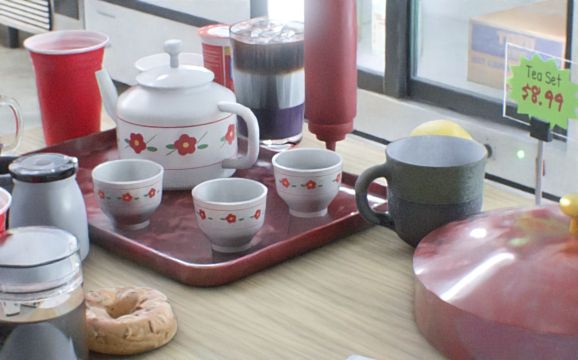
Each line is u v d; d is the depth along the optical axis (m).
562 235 1.070
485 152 1.229
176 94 1.365
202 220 1.224
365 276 1.196
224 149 1.387
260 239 1.266
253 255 1.191
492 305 1.003
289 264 1.223
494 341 0.997
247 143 1.483
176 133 1.354
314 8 1.386
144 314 1.068
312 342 1.077
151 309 1.073
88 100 1.512
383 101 3.294
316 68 1.407
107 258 1.241
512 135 3.002
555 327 0.973
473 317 1.005
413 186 1.209
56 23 4.625
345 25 1.391
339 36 1.392
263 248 1.201
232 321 1.115
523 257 1.040
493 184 3.117
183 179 1.372
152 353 1.063
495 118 3.081
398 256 1.237
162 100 1.361
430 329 1.055
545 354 0.979
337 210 1.333
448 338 1.033
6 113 4.214
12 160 1.293
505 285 1.017
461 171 1.199
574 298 0.993
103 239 1.250
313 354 1.058
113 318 1.103
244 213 1.213
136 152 1.373
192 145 1.361
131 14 4.203
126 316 1.060
